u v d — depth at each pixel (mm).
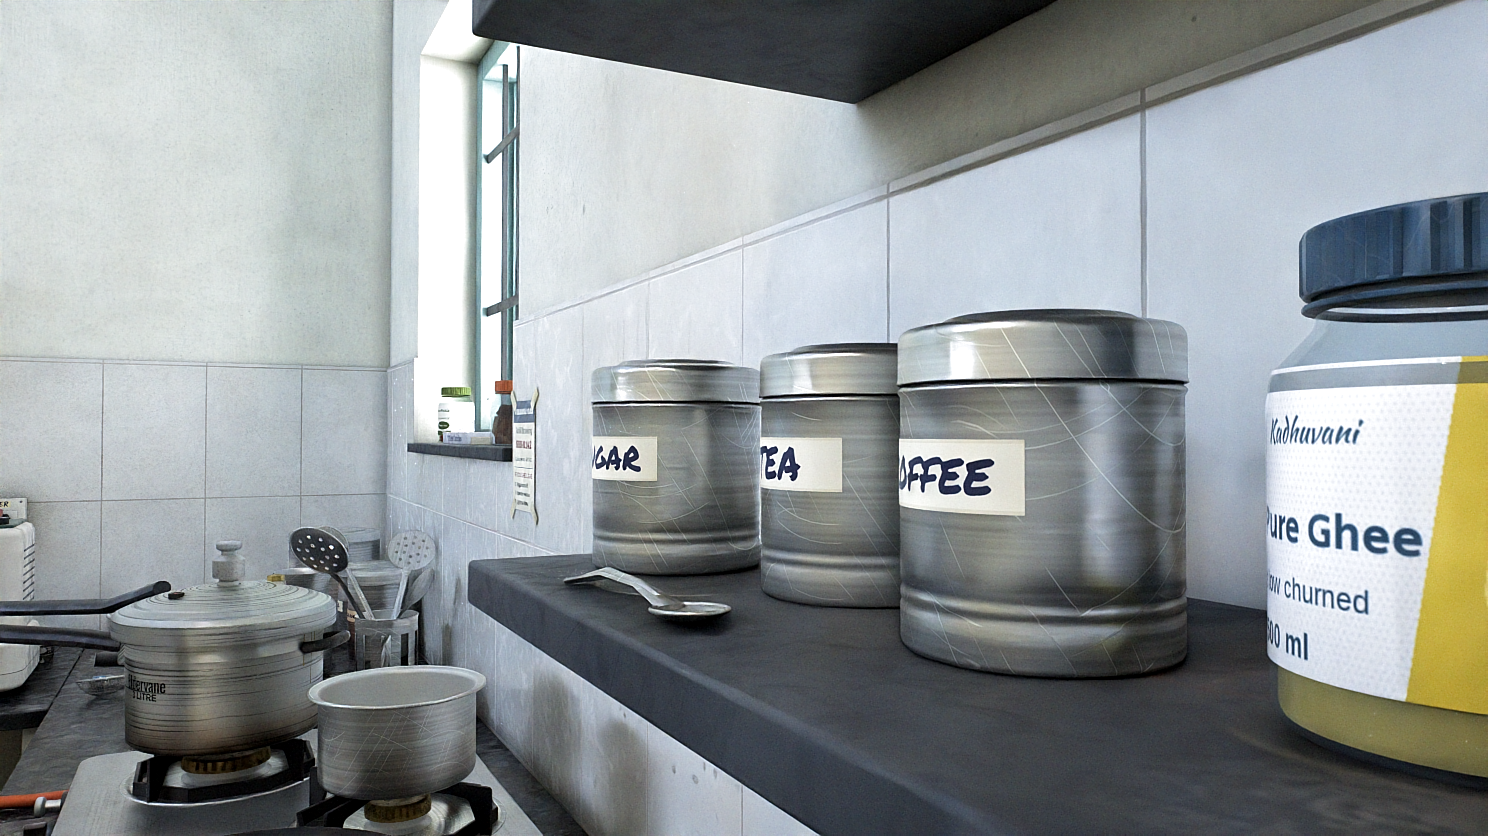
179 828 940
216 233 2342
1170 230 456
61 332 2201
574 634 402
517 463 1420
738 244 832
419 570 2087
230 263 2355
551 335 1289
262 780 1035
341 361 2462
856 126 695
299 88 2429
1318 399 224
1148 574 297
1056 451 293
